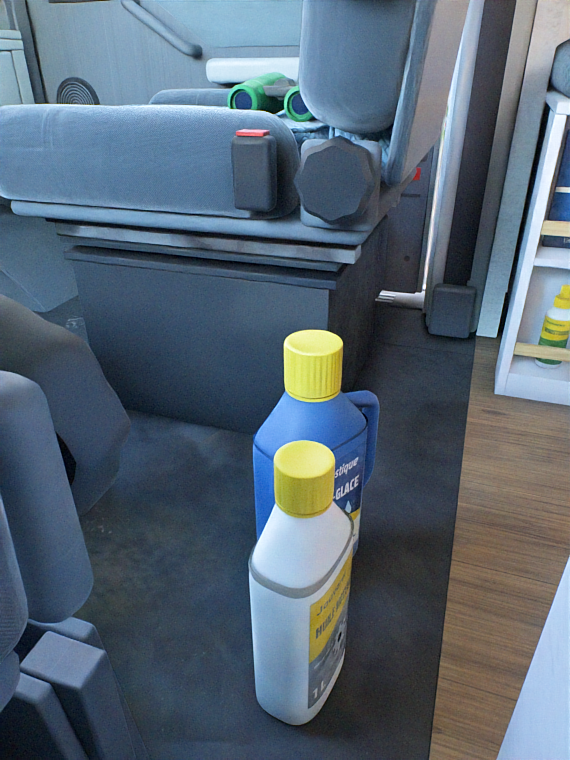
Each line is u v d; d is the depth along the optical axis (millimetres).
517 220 1047
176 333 826
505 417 911
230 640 566
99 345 890
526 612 591
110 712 384
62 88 1317
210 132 605
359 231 620
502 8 893
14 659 184
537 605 599
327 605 431
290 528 407
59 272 1404
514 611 592
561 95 858
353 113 564
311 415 519
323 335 526
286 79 744
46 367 164
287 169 610
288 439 520
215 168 613
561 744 252
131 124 634
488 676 531
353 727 491
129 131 635
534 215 817
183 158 621
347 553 447
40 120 672
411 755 471
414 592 615
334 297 743
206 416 887
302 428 518
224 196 626
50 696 348
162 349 850
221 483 775
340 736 485
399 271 1272
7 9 1199
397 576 634
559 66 823
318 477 385
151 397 907
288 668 448
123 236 778
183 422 907
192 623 583
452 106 1066
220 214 650
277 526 413
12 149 691
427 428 886
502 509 726
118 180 659
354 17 516
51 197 711
